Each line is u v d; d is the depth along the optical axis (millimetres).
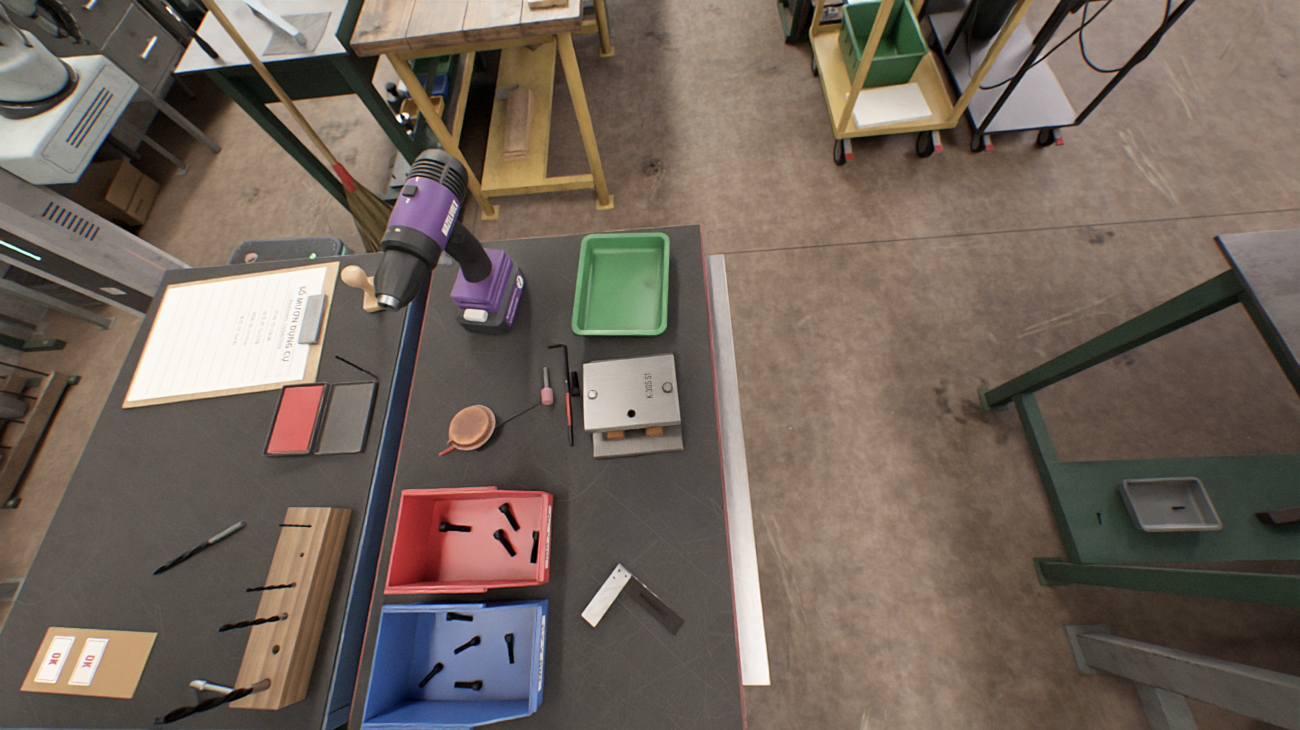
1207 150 1851
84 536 630
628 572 534
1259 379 1496
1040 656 1273
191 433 675
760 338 1725
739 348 1718
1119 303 1641
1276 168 1788
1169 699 1059
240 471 644
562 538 567
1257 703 867
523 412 633
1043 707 1230
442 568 564
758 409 1621
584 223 2021
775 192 1983
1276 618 1254
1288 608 1260
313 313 721
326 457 640
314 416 651
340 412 661
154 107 2629
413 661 527
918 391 1590
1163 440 1454
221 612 573
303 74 1495
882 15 1427
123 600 591
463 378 666
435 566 565
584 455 605
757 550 1446
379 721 451
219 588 585
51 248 1068
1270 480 1240
